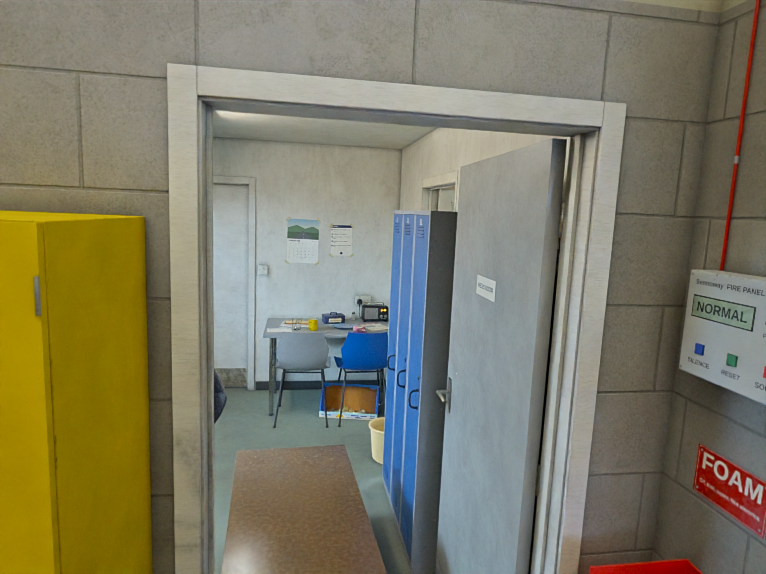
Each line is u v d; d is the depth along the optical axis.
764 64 1.103
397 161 5.017
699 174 1.274
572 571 1.366
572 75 1.184
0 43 0.989
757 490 1.097
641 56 1.205
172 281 1.092
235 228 4.933
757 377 1.025
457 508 2.109
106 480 0.883
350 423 4.402
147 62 1.036
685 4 1.204
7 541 0.684
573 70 1.183
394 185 5.046
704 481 1.239
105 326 0.865
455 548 2.124
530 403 1.429
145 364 1.098
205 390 1.176
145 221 1.078
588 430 1.312
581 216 1.270
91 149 1.042
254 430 4.180
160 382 1.132
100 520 0.859
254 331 5.017
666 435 1.369
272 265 4.965
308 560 1.994
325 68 1.093
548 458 1.389
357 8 1.086
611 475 1.359
